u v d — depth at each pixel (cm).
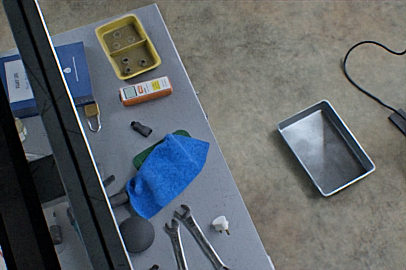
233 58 338.8
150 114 225.2
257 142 320.7
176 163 214.4
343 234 302.6
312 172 314.1
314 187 311.5
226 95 330.7
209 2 352.2
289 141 320.4
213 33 344.7
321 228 303.8
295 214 306.5
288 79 333.8
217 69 336.5
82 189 42.3
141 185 212.5
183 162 214.3
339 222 304.8
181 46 341.9
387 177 313.1
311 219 305.5
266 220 305.5
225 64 337.5
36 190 47.2
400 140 320.4
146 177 212.1
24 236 42.8
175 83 229.8
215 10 350.2
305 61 337.8
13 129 46.8
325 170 314.5
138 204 212.3
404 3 350.8
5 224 43.1
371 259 298.0
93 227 41.3
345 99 329.2
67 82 228.2
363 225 304.2
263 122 324.8
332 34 343.8
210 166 217.7
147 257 206.2
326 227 304.0
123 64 232.4
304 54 339.4
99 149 220.4
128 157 219.2
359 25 345.8
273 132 322.6
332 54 339.2
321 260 298.1
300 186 311.8
